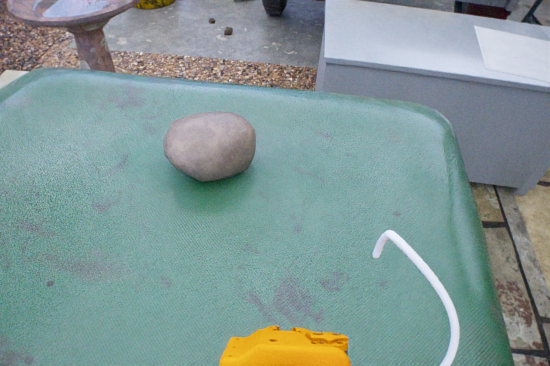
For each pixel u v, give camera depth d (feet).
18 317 1.241
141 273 1.375
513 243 4.412
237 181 1.684
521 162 4.484
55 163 1.726
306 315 1.286
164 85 2.074
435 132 1.893
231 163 1.593
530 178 4.636
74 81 2.076
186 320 1.264
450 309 0.418
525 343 3.592
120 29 7.684
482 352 1.166
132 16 8.093
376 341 1.225
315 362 0.619
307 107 1.980
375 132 1.901
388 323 1.263
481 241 1.492
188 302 1.307
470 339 1.193
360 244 1.481
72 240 1.454
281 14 8.278
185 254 1.434
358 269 1.408
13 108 1.935
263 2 7.670
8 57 6.909
